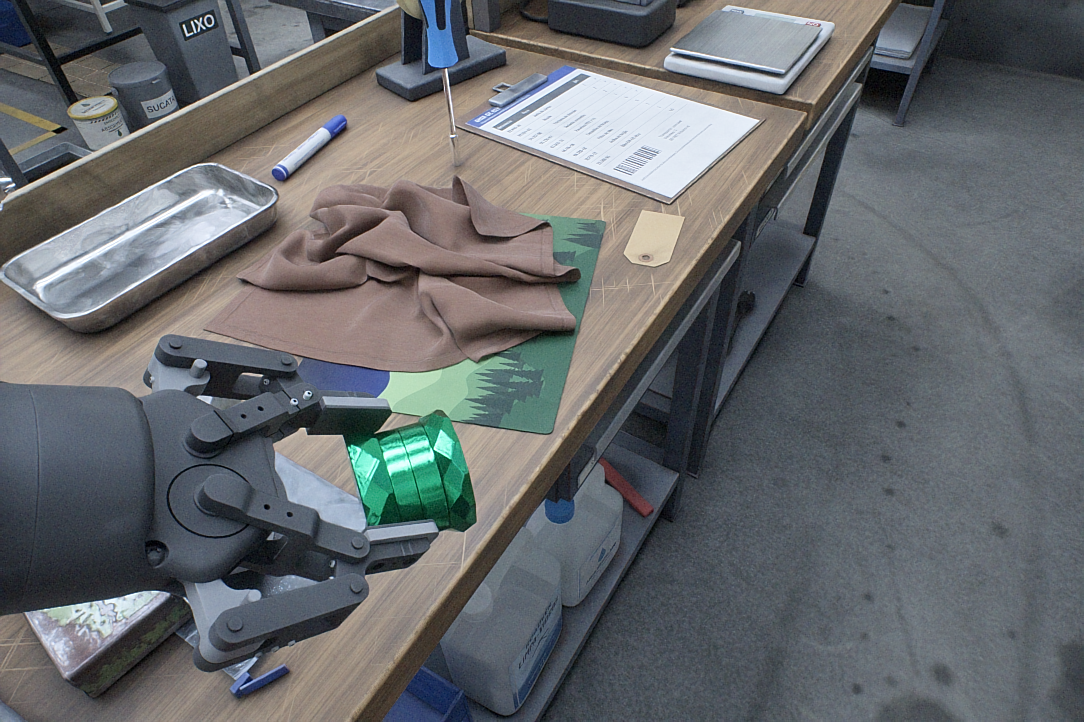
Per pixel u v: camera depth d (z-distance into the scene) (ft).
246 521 0.857
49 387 0.764
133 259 2.297
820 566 4.639
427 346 1.958
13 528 0.664
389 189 2.500
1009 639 4.262
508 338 1.971
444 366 1.900
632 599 4.520
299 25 11.861
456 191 2.295
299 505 0.901
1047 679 4.092
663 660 4.241
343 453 1.715
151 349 1.999
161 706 1.310
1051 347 5.984
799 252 6.095
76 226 2.267
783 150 2.726
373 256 2.087
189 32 9.114
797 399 5.665
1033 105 9.041
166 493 0.828
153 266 2.266
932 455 5.236
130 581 0.766
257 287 2.175
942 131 8.641
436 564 1.498
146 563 0.763
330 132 2.809
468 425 1.765
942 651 4.225
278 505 0.883
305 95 3.061
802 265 6.066
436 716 3.500
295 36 11.517
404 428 1.123
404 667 1.396
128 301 2.060
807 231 6.258
